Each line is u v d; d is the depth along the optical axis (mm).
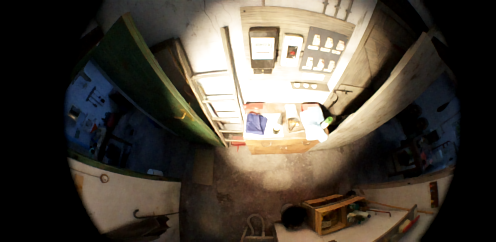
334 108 1256
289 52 584
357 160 1561
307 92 1021
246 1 388
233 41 598
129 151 1532
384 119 782
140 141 1699
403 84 343
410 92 388
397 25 280
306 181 1463
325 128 1005
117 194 339
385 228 313
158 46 497
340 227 662
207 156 1653
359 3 290
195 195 1315
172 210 1000
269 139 982
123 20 136
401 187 490
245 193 1389
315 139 1018
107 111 1611
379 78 744
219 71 802
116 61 287
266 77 849
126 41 224
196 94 838
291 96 1079
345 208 758
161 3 276
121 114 2117
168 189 1069
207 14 424
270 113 1094
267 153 1521
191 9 374
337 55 614
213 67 764
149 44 470
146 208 606
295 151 1456
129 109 2215
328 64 692
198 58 677
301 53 652
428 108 1075
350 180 1394
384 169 1377
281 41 587
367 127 930
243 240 771
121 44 222
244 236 846
